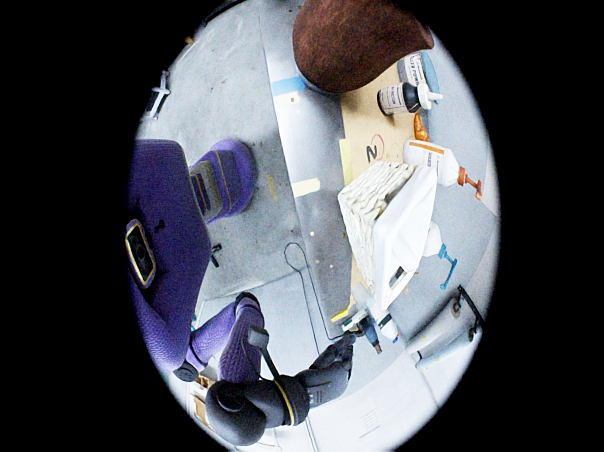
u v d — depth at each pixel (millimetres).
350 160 201
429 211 128
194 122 476
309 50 58
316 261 271
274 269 1379
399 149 220
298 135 162
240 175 730
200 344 121
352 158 200
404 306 579
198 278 201
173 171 130
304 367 658
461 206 147
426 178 93
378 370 475
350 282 360
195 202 253
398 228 93
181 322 82
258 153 861
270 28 57
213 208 446
